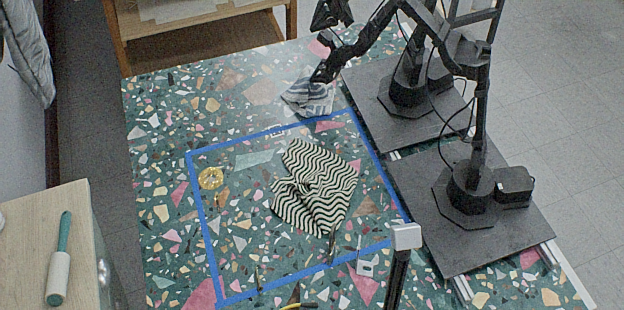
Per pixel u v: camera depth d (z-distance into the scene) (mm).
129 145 1729
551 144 2898
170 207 1582
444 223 1524
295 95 1837
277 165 1691
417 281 1450
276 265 1470
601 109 3079
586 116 3040
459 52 1308
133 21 2472
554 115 3038
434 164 1660
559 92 3159
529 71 3270
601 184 2734
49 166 2511
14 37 1532
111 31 2354
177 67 1971
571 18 3625
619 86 3208
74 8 3564
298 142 1752
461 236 1499
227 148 1731
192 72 1956
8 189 1864
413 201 1570
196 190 1623
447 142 1770
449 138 1781
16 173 2002
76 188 1487
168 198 1602
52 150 2640
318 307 1397
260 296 1412
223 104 1856
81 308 1268
